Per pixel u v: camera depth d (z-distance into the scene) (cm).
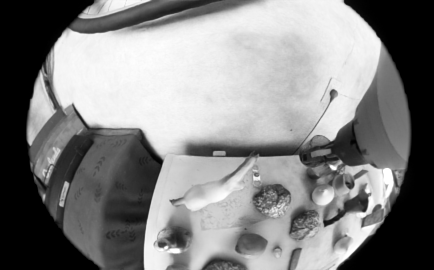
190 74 27.3
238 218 22.3
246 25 16.1
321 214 18.0
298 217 18.8
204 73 27.2
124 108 35.3
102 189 19.7
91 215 10.6
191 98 33.5
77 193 13.5
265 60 23.3
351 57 12.5
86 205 12.4
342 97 26.7
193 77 28.1
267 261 10.4
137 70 24.4
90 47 11.1
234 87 30.4
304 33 14.2
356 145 6.3
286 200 22.1
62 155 15.3
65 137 22.3
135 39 16.4
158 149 57.7
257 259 11.6
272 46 19.8
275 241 15.4
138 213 31.5
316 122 38.9
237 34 18.4
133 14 5.9
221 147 53.8
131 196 30.8
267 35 17.6
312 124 40.0
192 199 16.7
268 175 32.2
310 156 14.6
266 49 20.8
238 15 14.0
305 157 16.8
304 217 17.6
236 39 19.5
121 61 20.7
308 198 23.9
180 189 28.6
